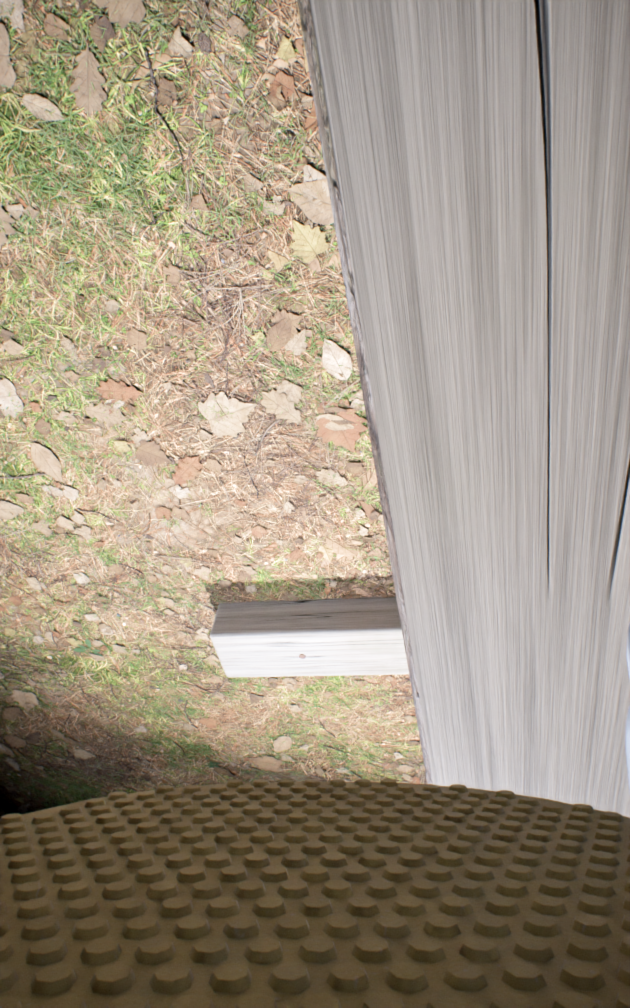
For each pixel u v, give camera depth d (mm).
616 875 68
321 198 874
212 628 1346
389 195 138
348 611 1318
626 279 144
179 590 1384
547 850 77
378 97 128
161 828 85
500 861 72
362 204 140
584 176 132
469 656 227
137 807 93
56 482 1238
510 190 135
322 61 125
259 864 71
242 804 96
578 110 125
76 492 1246
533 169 133
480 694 239
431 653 228
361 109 129
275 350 1017
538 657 223
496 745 258
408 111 129
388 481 185
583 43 119
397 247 145
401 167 135
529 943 52
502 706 242
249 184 875
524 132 129
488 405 166
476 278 147
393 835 80
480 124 129
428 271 147
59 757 1882
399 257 146
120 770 1895
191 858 73
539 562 197
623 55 120
